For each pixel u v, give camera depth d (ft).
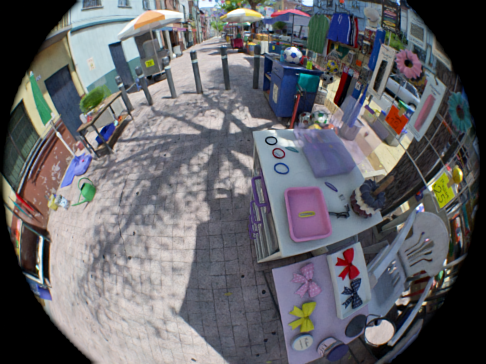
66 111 4.650
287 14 6.248
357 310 0.857
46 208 2.952
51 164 3.736
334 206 1.143
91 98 5.771
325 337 0.738
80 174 4.764
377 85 0.917
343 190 1.230
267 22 10.006
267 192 1.299
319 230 1.024
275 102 5.752
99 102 6.613
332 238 0.981
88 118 3.778
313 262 1.360
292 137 1.668
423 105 0.429
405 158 2.382
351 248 1.310
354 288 1.007
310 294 1.084
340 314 0.851
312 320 0.935
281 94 5.075
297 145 1.587
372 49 2.245
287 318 1.001
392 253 1.124
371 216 1.039
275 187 1.282
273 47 12.214
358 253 1.299
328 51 4.405
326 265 1.316
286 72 4.301
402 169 2.522
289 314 1.029
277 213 1.142
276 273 1.331
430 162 1.480
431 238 0.842
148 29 8.403
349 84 3.964
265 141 1.628
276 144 1.597
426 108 0.405
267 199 1.394
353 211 1.095
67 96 4.277
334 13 2.358
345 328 0.741
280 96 5.169
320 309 1.004
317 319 0.930
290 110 5.724
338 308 0.925
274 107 6.023
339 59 4.143
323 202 1.088
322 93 6.748
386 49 0.548
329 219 0.999
